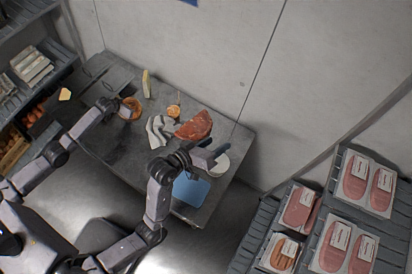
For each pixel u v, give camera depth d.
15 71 1.312
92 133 1.085
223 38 0.912
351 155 0.819
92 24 1.313
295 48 0.783
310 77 0.841
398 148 0.838
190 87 1.282
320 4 0.620
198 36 0.969
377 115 0.700
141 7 0.994
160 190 0.622
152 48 1.189
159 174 0.594
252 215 1.789
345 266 0.601
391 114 0.750
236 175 1.911
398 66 0.613
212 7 0.822
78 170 1.701
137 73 1.364
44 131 1.654
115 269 0.578
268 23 0.763
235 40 0.891
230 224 1.716
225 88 1.140
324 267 0.581
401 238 0.676
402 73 0.620
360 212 0.727
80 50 1.582
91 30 1.374
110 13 1.138
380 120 0.798
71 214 1.478
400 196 0.788
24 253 0.434
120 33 1.232
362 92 0.760
